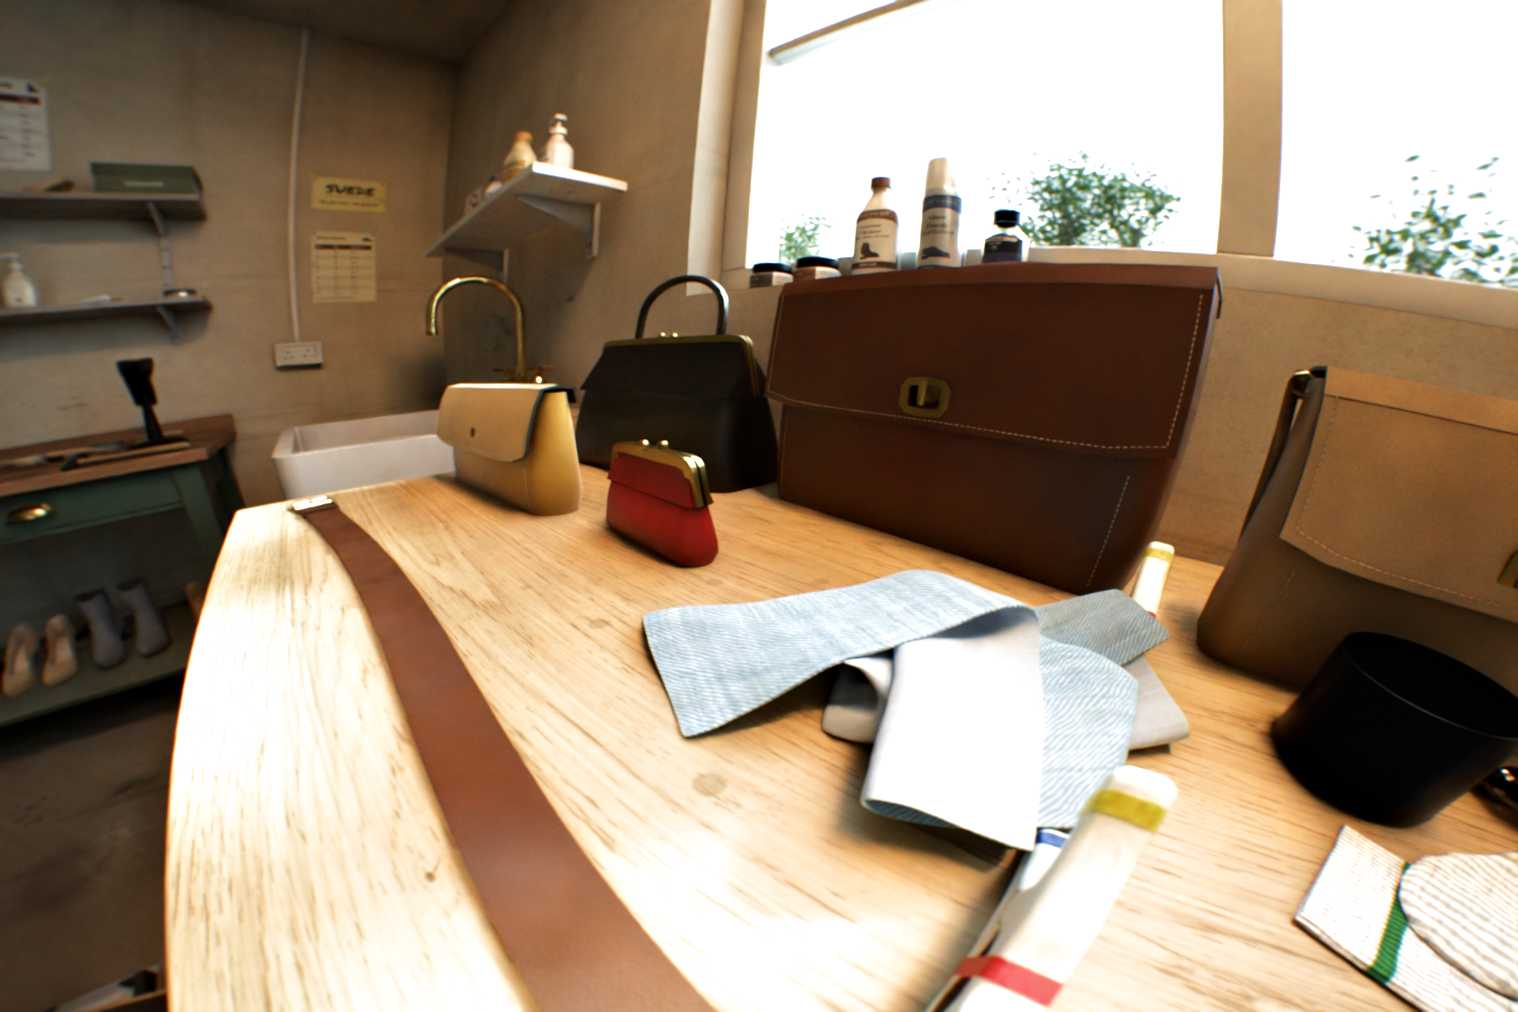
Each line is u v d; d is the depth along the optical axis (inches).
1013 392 11.04
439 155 44.85
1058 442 10.53
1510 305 6.57
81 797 19.40
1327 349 9.83
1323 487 6.01
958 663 6.63
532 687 7.33
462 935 3.10
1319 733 4.77
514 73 31.02
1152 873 3.92
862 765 6.12
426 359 57.85
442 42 33.23
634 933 3.39
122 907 13.57
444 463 26.72
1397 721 3.69
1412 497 4.98
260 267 36.98
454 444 18.02
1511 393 6.50
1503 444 3.87
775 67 20.16
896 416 13.68
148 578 37.57
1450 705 4.21
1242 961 2.56
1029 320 10.29
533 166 20.86
